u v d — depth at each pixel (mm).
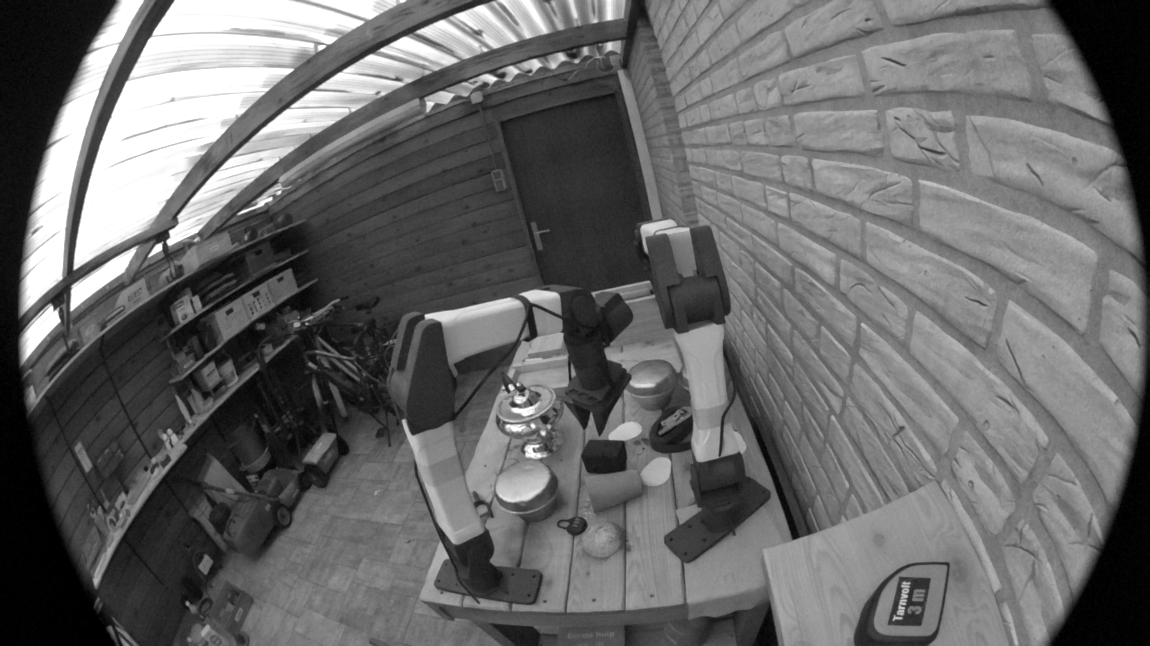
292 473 2293
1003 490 128
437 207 3021
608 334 642
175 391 1623
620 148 2788
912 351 284
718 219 1105
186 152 818
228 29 393
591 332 610
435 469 459
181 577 1042
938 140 178
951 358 219
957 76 122
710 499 551
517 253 3152
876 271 342
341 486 2381
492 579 537
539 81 2542
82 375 624
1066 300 73
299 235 3170
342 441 2683
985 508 146
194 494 1594
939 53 128
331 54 867
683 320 501
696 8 626
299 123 1562
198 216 1768
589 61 2441
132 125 335
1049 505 65
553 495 670
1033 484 92
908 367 296
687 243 533
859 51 231
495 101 2620
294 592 1420
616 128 2723
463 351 465
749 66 516
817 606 192
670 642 696
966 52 98
